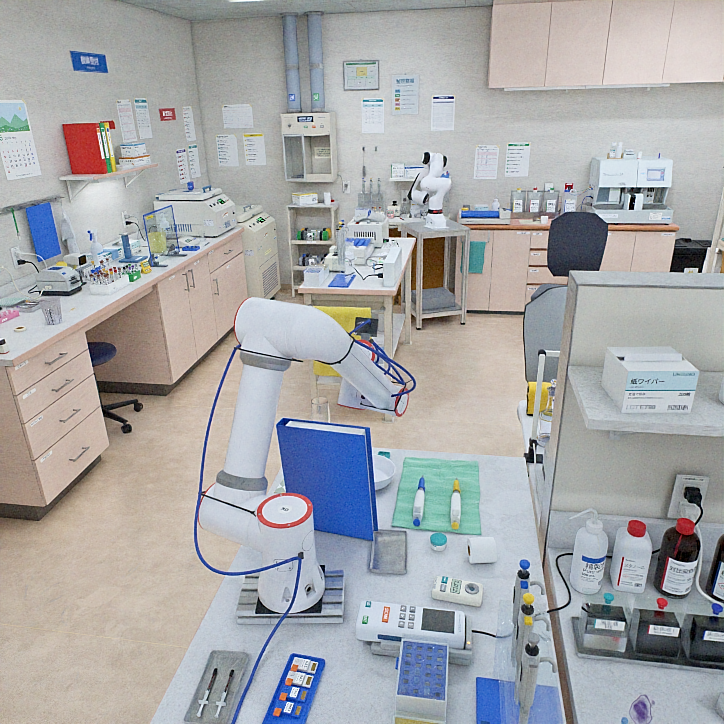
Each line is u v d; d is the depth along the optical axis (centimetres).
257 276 545.8
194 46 561.6
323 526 157.4
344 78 550.2
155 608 238.3
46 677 210.5
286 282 639.5
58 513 295.7
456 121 550.3
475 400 395.8
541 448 205.2
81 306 321.1
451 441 349.2
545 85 488.4
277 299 609.6
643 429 110.3
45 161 371.9
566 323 136.9
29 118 356.7
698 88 509.4
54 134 378.9
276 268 594.7
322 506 154.7
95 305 322.1
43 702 201.7
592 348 132.0
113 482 319.0
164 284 388.6
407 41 531.1
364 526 152.4
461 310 522.6
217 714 111.1
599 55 474.1
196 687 115.7
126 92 456.3
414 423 369.6
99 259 393.3
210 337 464.3
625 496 145.1
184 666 121.7
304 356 127.4
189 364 430.1
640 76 475.1
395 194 584.9
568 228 462.6
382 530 157.4
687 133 523.9
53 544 274.7
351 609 134.4
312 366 365.7
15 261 349.7
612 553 148.9
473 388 412.2
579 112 531.1
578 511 148.9
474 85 536.2
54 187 381.1
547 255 472.1
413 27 526.1
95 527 285.1
